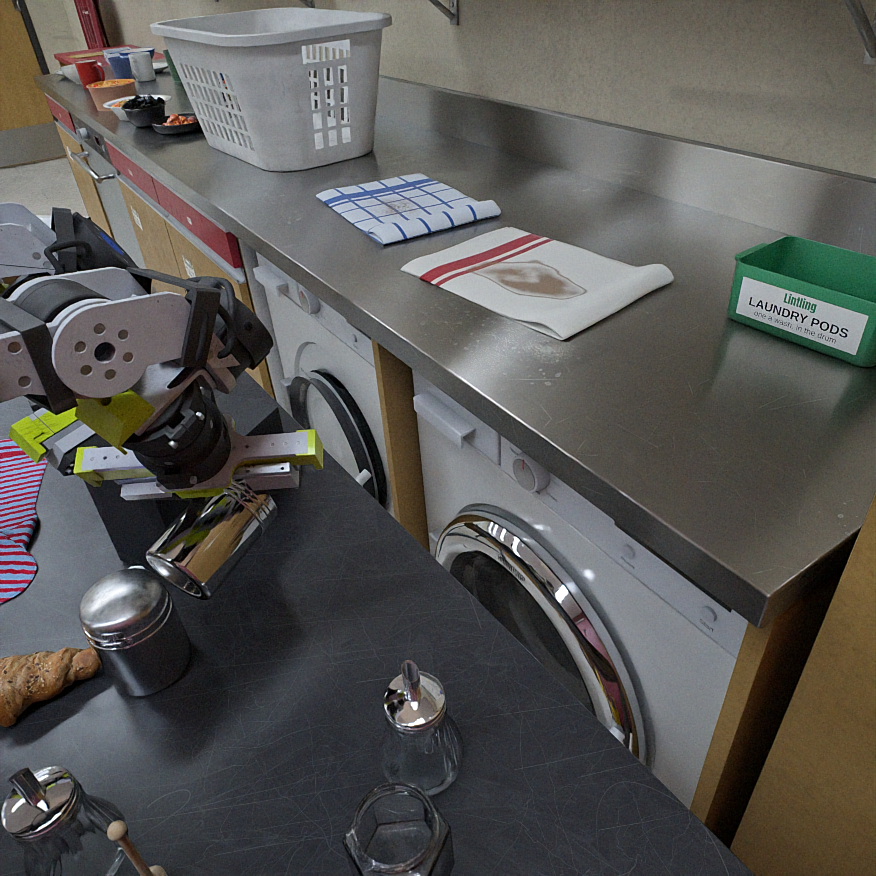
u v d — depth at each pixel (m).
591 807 0.569
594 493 0.644
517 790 0.583
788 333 0.796
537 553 0.887
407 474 1.154
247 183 1.462
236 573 0.803
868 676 0.519
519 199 1.275
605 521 0.764
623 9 1.189
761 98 1.047
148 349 0.408
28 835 0.479
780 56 1.001
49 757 0.631
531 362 0.798
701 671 0.727
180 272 1.992
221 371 0.457
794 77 0.995
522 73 1.448
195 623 0.747
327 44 1.690
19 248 0.557
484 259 1.039
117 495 0.740
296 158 1.496
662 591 0.725
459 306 0.927
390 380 1.039
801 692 0.583
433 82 1.716
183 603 0.771
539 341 0.837
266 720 0.649
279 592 0.776
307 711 0.654
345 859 0.547
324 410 1.454
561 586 0.857
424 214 1.220
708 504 0.590
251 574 0.801
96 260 0.592
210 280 0.458
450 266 1.021
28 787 0.480
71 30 5.276
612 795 0.576
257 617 0.749
